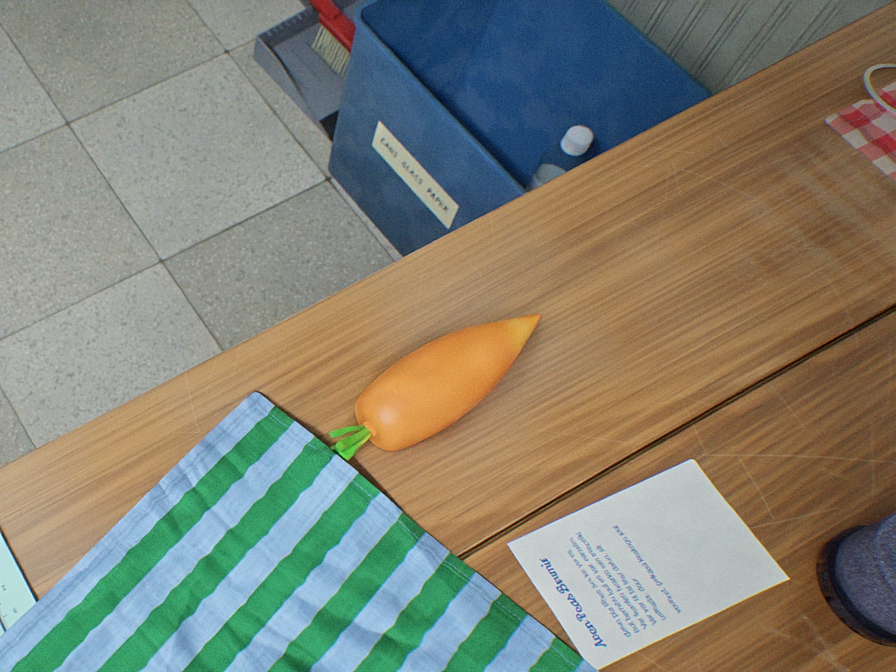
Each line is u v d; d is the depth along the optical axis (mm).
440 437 513
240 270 1449
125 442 510
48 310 1414
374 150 1377
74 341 1392
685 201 580
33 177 1519
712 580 480
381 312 546
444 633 466
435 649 463
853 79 619
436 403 480
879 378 531
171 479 498
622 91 1303
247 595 473
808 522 496
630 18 1296
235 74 1615
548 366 532
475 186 1217
